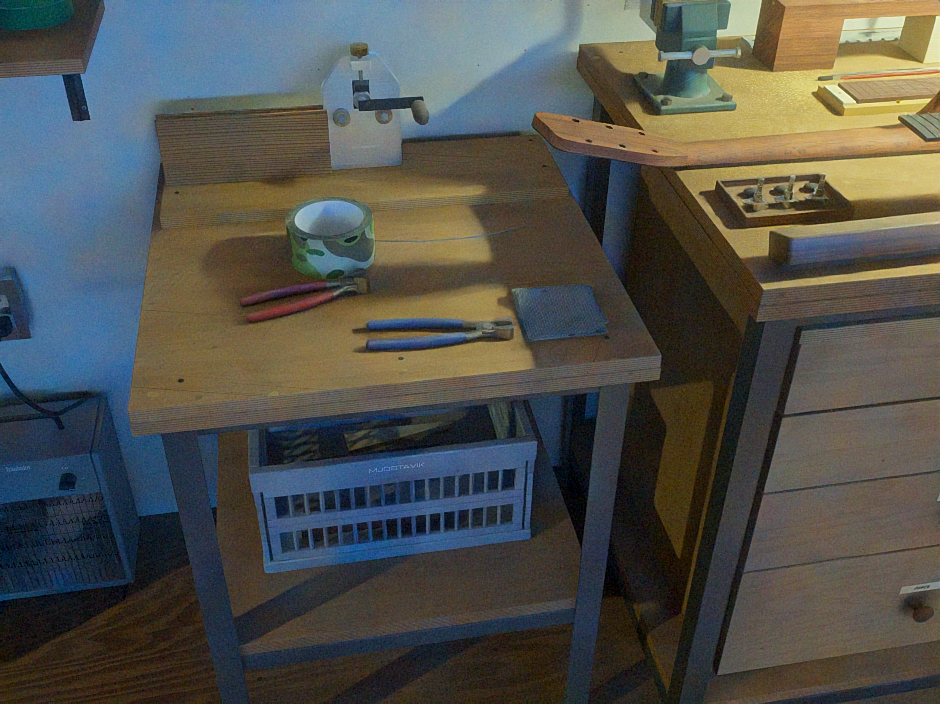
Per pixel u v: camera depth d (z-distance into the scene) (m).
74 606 1.807
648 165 1.194
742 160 1.230
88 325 1.710
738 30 1.613
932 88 1.396
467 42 1.542
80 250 1.626
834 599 1.459
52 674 1.693
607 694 1.679
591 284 1.295
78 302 1.681
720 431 1.404
